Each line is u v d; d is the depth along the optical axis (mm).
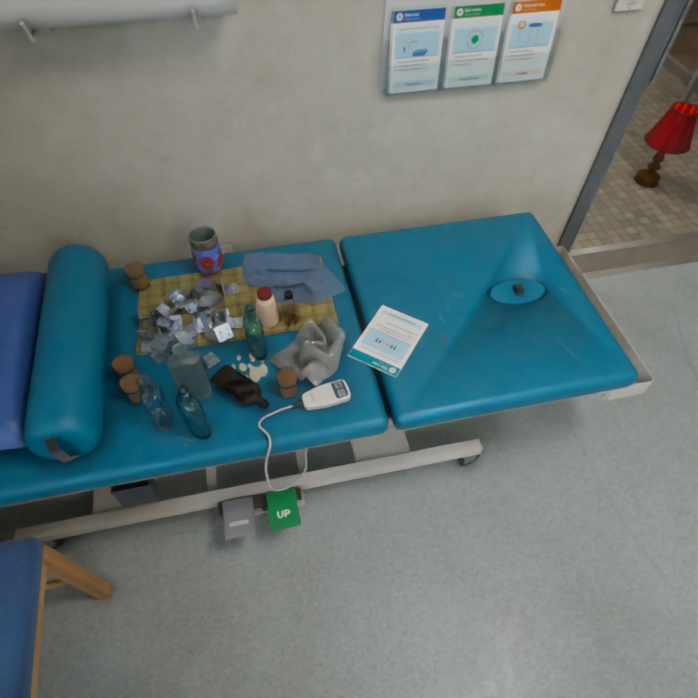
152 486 1277
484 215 1930
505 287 1502
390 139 1598
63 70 1261
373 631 1489
